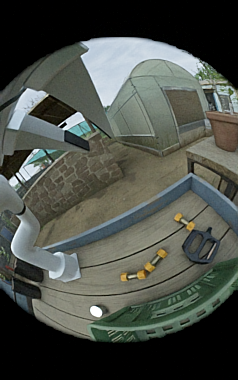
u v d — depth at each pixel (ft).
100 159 5.962
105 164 6.208
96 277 0.742
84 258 1.003
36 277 0.672
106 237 1.148
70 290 0.615
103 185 7.053
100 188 7.130
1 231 7.076
